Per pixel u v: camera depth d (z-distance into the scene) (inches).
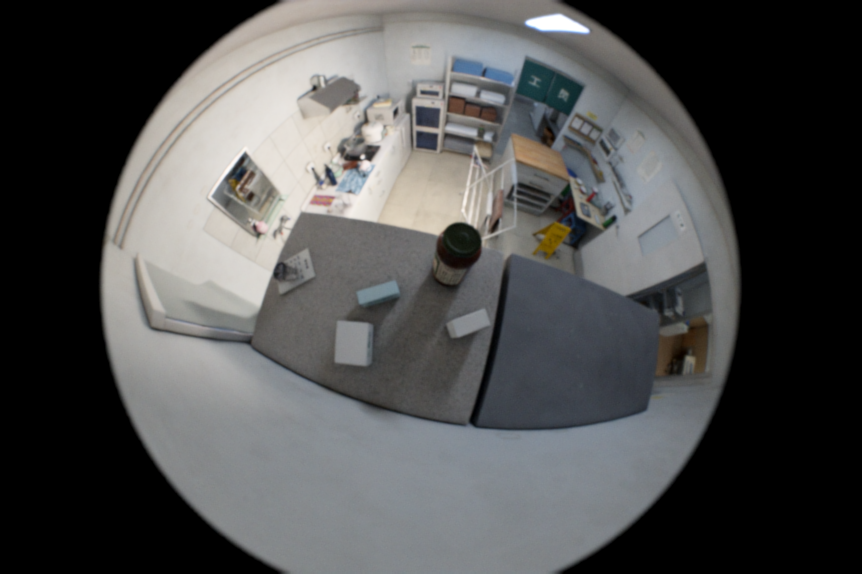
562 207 98.16
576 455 8.00
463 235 12.62
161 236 14.17
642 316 17.45
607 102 38.63
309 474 4.67
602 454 6.75
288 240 19.91
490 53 46.67
